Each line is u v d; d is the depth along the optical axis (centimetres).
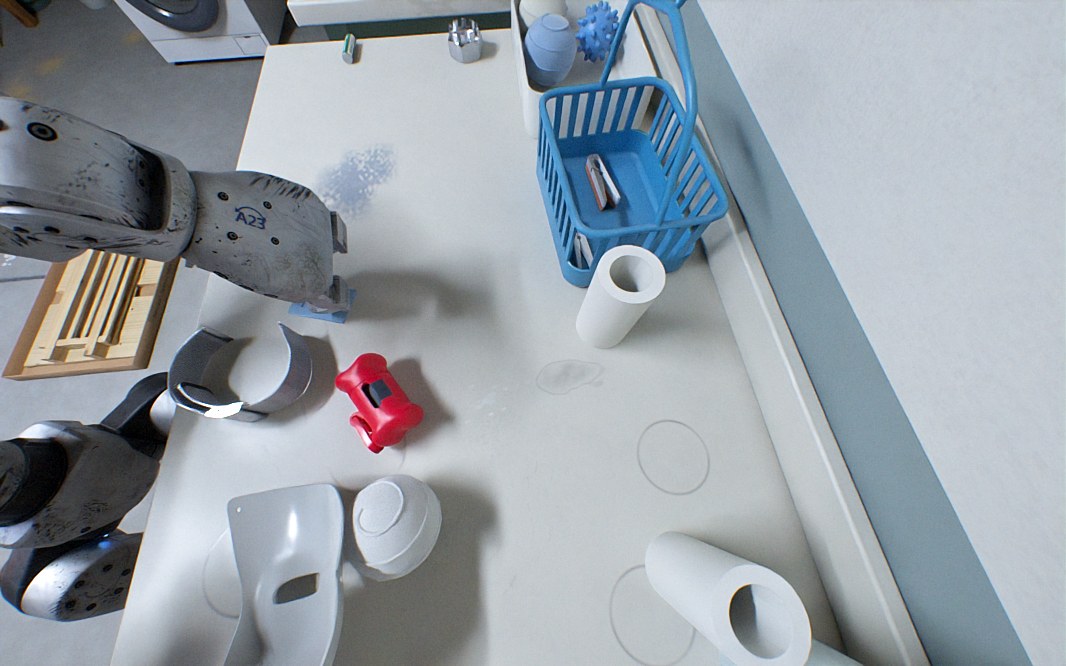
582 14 49.7
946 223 18.6
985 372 17.7
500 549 27.7
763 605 19.8
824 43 24.2
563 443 30.6
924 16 18.7
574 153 41.3
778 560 27.2
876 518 23.8
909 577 22.1
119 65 184.4
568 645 25.4
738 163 33.6
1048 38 14.7
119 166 15.6
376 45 51.4
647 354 33.5
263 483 29.6
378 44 51.4
